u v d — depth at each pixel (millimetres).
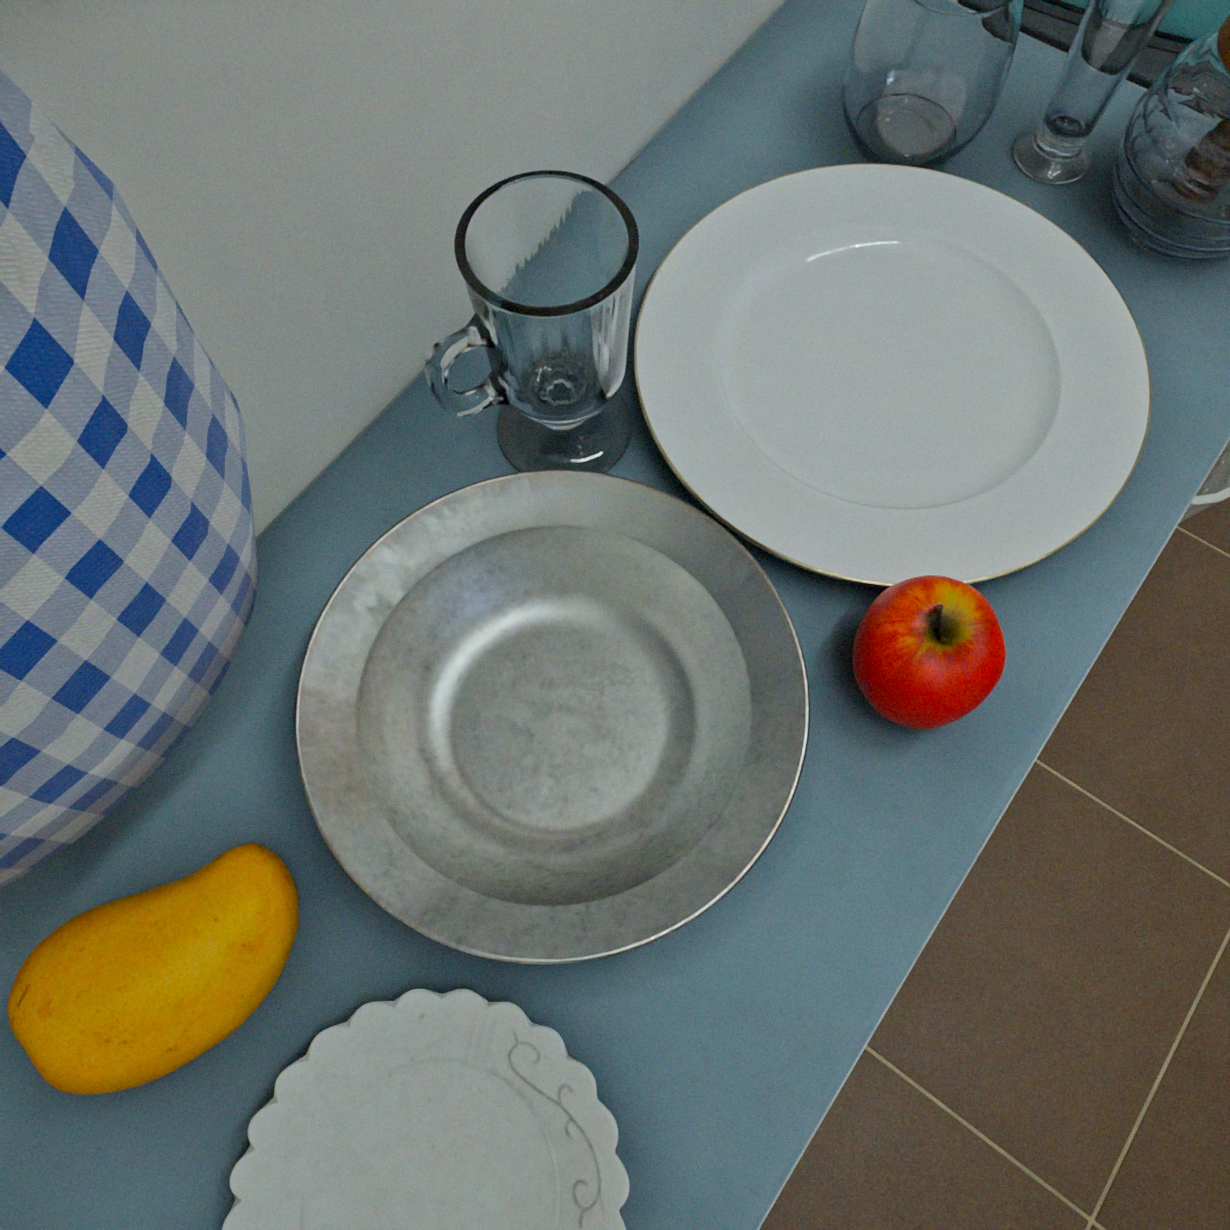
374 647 444
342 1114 389
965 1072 1206
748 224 558
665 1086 406
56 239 212
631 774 455
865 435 517
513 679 473
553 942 384
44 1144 400
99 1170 396
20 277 200
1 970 425
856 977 422
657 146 607
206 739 464
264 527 517
